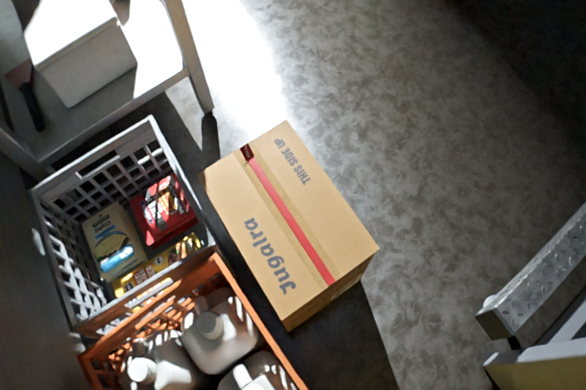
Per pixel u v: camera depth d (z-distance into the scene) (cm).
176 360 76.5
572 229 84.8
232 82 128.2
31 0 91.3
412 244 106.4
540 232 106.3
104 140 121.5
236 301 81.4
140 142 93.3
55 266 77.7
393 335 97.6
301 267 77.8
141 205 102.5
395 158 116.3
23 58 106.2
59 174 84.8
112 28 89.0
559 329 81.3
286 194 83.7
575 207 108.8
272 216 81.9
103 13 87.5
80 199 96.0
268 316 100.3
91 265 99.2
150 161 118.1
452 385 92.2
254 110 123.8
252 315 72.4
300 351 96.9
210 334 74.3
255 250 79.3
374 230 108.2
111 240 97.6
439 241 106.5
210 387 92.3
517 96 124.2
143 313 73.4
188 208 102.1
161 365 74.5
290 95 125.6
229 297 86.8
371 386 93.1
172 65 102.0
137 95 98.8
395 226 108.5
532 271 81.6
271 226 81.1
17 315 64.7
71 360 74.6
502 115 121.4
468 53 131.2
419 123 120.7
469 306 99.5
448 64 129.4
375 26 136.2
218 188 84.6
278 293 76.0
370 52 131.7
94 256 98.2
